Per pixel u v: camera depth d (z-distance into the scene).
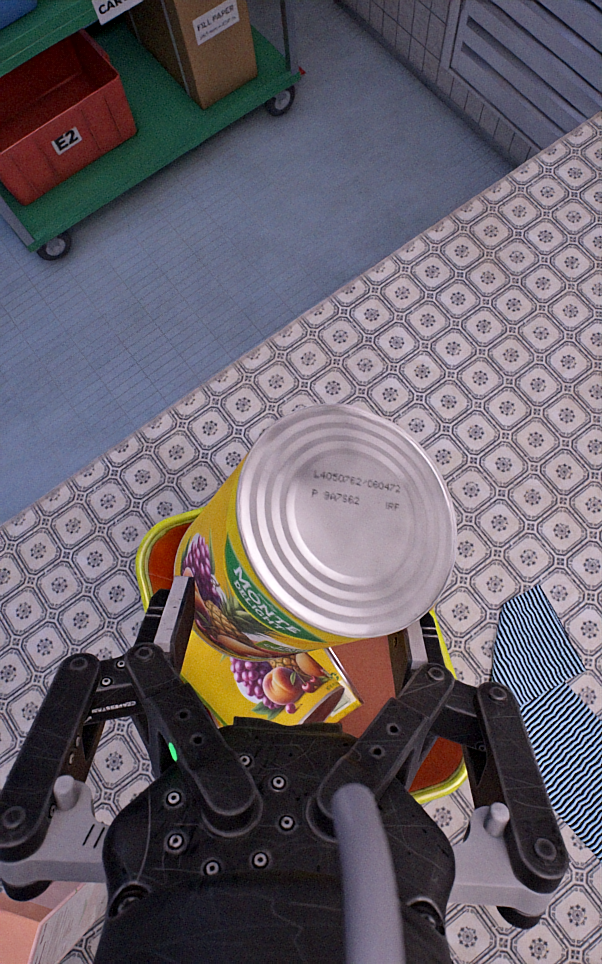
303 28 1.820
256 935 0.100
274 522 0.179
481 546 0.564
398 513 0.196
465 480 0.580
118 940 0.110
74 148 1.471
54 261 1.651
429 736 0.192
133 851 0.135
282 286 1.596
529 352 0.610
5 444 1.521
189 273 1.620
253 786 0.143
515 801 0.153
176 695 0.167
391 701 0.172
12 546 0.585
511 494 0.575
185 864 0.134
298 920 0.102
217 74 1.505
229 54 1.480
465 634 0.545
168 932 0.104
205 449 0.600
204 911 0.105
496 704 0.181
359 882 0.061
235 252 1.629
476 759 0.186
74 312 1.607
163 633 0.196
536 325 0.618
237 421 0.606
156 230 1.660
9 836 0.134
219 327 1.574
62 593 0.571
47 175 1.483
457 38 1.530
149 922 0.107
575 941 0.480
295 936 0.100
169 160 1.552
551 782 0.508
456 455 0.587
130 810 0.144
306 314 0.633
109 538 0.582
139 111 1.578
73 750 0.159
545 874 0.138
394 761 0.155
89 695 0.171
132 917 0.111
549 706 0.524
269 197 1.669
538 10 1.296
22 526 0.589
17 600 0.571
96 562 0.577
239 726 0.169
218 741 0.156
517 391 0.601
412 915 0.114
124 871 0.132
